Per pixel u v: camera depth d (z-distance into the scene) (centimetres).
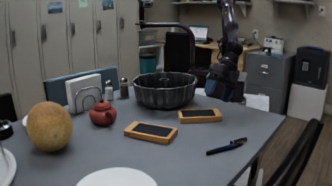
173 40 296.4
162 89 84.9
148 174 53.7
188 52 286.4
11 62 172.7
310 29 254.0
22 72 182.9
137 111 90.5
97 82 92.8
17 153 58.4
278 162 176.9
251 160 59.3
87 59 233.7
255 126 76.8
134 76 288.1
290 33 273.6
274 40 254.6
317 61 227.9
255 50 287.0
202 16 355.2
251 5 298.9
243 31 317.8
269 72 247.0
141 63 111.1
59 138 56.5
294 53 276.3
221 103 98.1
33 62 189.5
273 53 241.4
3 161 51.9
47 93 103.4
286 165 40.1
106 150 63.5
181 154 62.1
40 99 201.9
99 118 76.1
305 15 253.3
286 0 236.7
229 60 81.9
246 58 261.7
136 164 57.6
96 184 49.1
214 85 80.3
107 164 57.1
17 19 167.9
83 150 62.9
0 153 55.3
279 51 236.5
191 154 62.0
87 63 234.8
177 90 86.6
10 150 59.4
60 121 56.9
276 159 181.3
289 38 276.4
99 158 59.6
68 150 62.4
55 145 56.5
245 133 72.4
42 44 192.5
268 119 81.8
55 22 197.2
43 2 182.5
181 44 289.8
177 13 379.8
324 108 263.0
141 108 93.4
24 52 180.6
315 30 249.8
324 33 242.7
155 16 344.5
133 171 53.0
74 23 212.6
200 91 157.5
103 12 234.9
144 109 92.4
